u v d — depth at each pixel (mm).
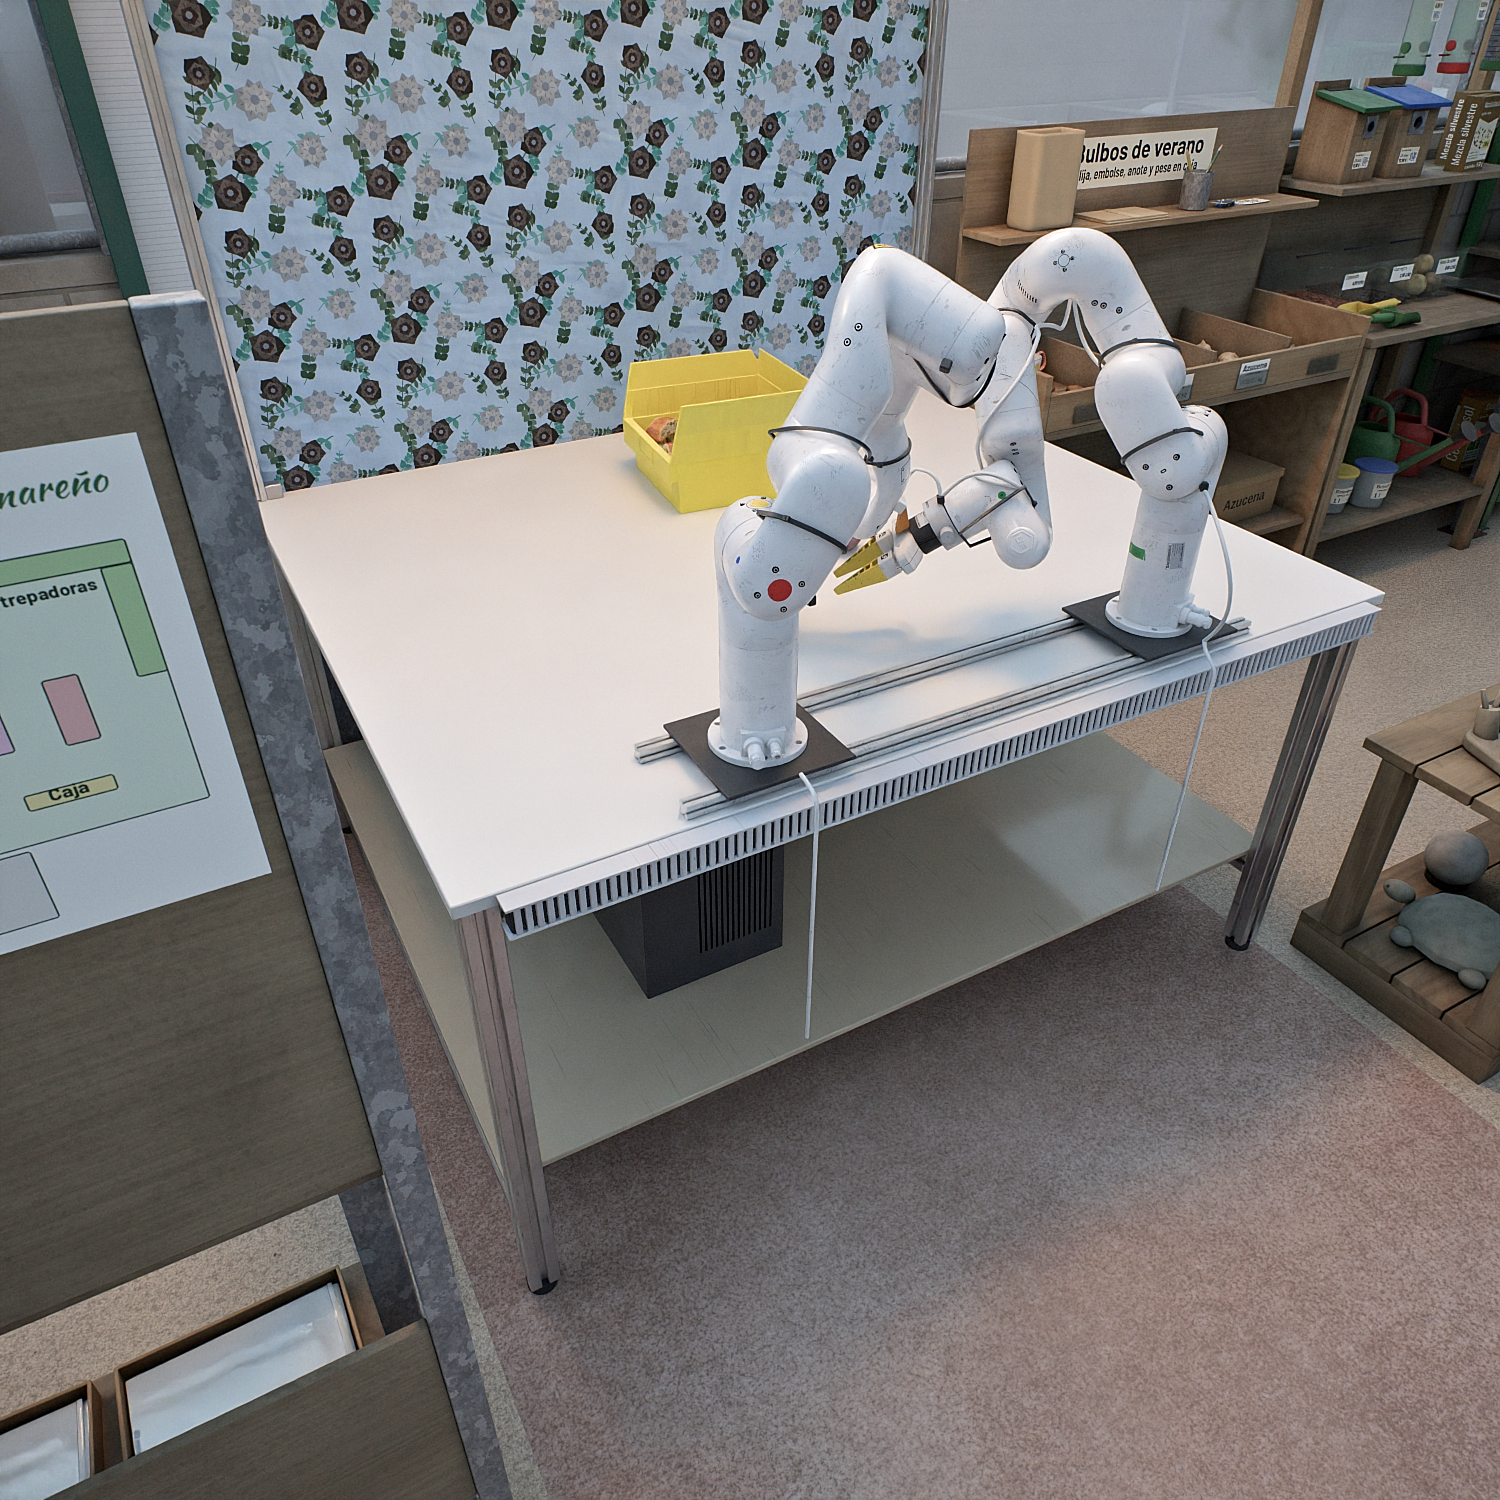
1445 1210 1787
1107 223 2681
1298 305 3092
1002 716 1524
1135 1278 1695
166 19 1749
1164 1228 1762
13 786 552
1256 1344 1613
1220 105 3139
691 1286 1685
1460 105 3288
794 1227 1764
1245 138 2916
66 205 2020
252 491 534
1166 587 1618
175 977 649
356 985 710
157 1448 851
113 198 1916
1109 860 2127
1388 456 3643
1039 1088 1982
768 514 1150
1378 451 3642
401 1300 999
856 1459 1489
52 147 1971
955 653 1623
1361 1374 1578
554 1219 1776
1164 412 1436
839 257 2508
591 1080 1708
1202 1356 1599
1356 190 3052
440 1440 1018
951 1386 1566
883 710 1537
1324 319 3037
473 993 1314
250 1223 824
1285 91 3047
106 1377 1226
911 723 1510
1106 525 2046
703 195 2292
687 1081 1706
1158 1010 2130
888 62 2341
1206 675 1645
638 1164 1858
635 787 1393
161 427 506
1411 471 3752
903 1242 1743
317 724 2397
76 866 587
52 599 519
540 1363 1593
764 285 2454
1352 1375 1577
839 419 1175
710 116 2221
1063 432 2613
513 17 1974
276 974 682
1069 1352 1604
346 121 1930
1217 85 3101
